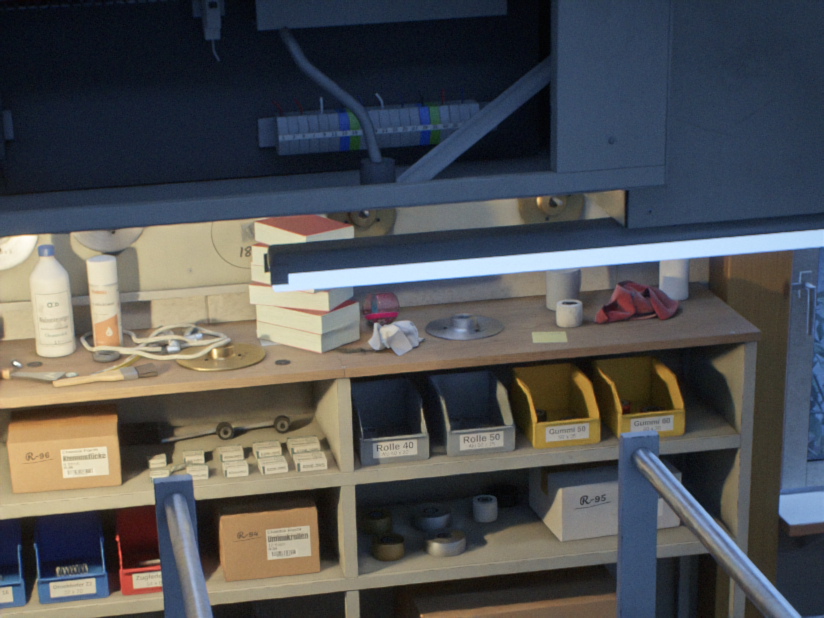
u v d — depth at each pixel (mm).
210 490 4158
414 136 2304
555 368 4471
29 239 4258
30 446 4118
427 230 4418
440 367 4127
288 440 4342
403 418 4454
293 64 2292
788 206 2423
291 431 4461
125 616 4683
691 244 2446
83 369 4154
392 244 2381
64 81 2255
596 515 4435
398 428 4440
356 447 4310
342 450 4177
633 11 2134
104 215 2120
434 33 2306
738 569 2546
